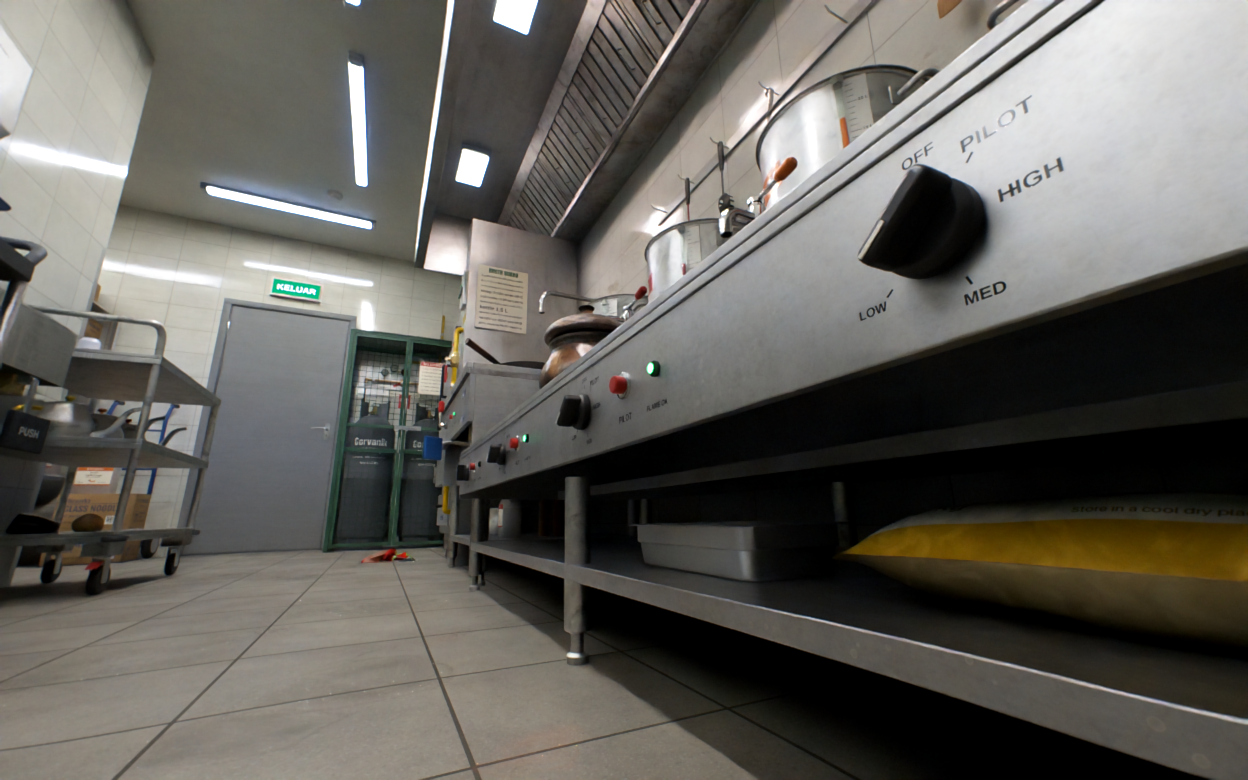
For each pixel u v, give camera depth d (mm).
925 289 264
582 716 578
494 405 1863
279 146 3426
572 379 761
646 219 2397
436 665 790
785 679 693
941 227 244
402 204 4071
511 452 1078
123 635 1081
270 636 1018
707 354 443
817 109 894
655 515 2057
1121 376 752
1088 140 208
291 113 3153
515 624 1086
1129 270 192
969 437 571
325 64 2821
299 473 4141
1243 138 171
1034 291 219
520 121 2843
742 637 935
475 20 2265
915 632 312
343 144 3412
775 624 391
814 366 329
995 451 597
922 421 1018
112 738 561
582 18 2159
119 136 2534
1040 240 219
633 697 635
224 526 3847
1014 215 229
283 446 4135
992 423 551
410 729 552
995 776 441
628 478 2007
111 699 686
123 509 1770
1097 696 219
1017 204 229
